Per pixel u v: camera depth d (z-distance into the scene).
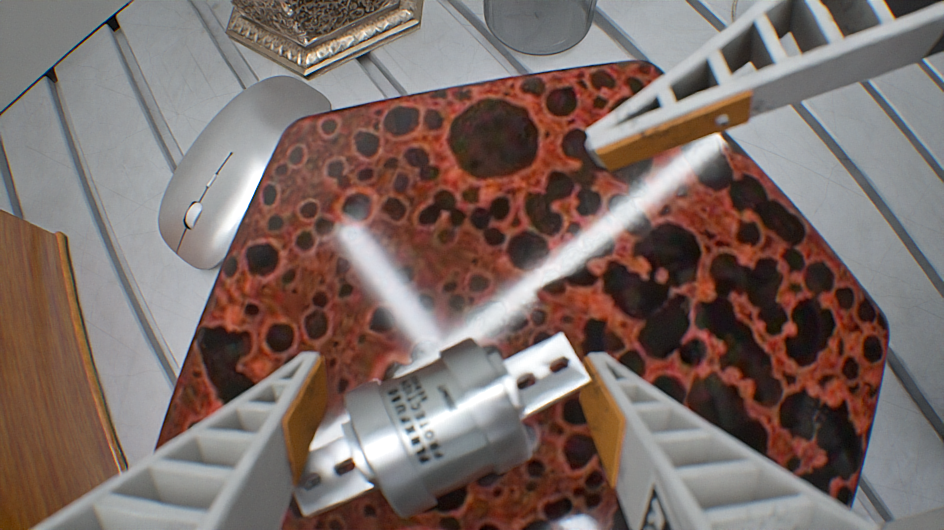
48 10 0.280
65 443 0.205
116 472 0.233
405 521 0.155
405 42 0.300
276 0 0.248
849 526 0.059
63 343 0.238
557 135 0.186
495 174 0.183
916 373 0.240
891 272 0.255
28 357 0.206
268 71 0.299
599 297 0.171
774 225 0.175
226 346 0.171
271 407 0.096
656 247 0.174
